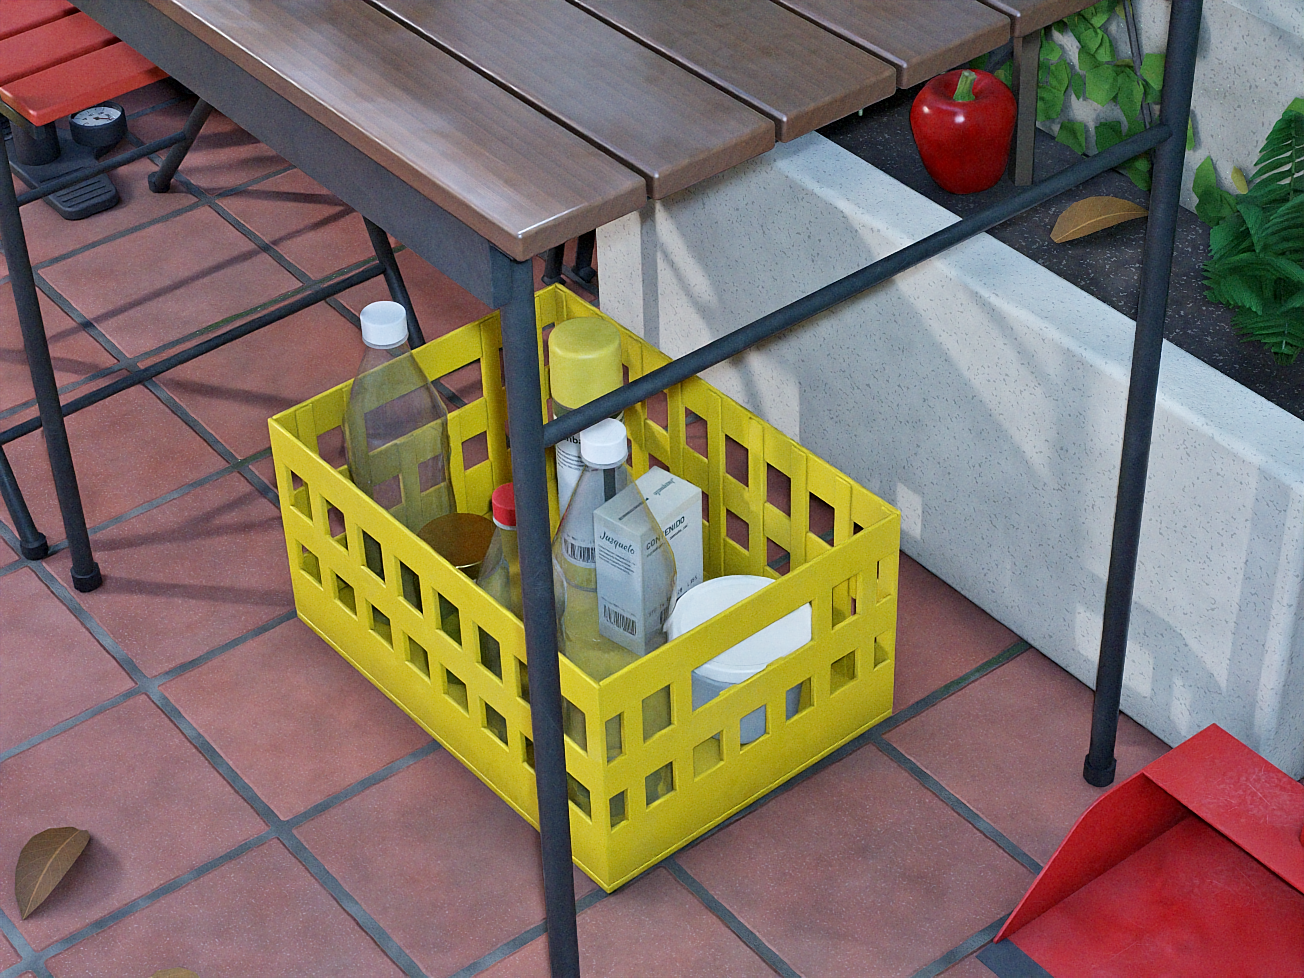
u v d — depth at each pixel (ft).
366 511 6.065
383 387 6.501
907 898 5.872
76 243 8.185
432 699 6.230
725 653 6.109
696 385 6.403
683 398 6.479
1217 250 5.848
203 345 7.170
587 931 5.818
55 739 6.366
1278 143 5.687
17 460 7.282
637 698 5.614
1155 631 6.081
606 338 6.301
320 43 4.259
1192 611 5.936
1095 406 5.919
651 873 5.955
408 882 5.952
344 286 7.406
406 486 6.720
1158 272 5.227
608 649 6.538
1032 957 5.709
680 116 4.037
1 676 6.556
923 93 6.507
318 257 8.083
